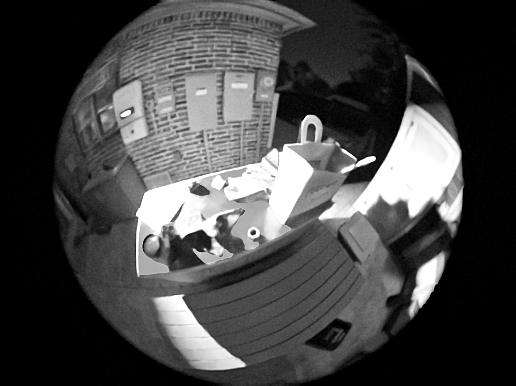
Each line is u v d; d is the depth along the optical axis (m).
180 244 0.385
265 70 1.166
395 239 0.876
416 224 0.519
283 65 21.654
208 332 0.229
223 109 1.302
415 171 0.578
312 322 0.296
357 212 0.900
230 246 0.419
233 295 0.451
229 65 0.958
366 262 0.952
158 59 0.466
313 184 0.380
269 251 0.740
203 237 0.429
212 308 0.366
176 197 0.563
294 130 4.762
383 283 0.580
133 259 0.720
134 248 0.835
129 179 0.971
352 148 1.805
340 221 1.522
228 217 0.516
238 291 0.474
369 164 2.666
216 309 0.366
